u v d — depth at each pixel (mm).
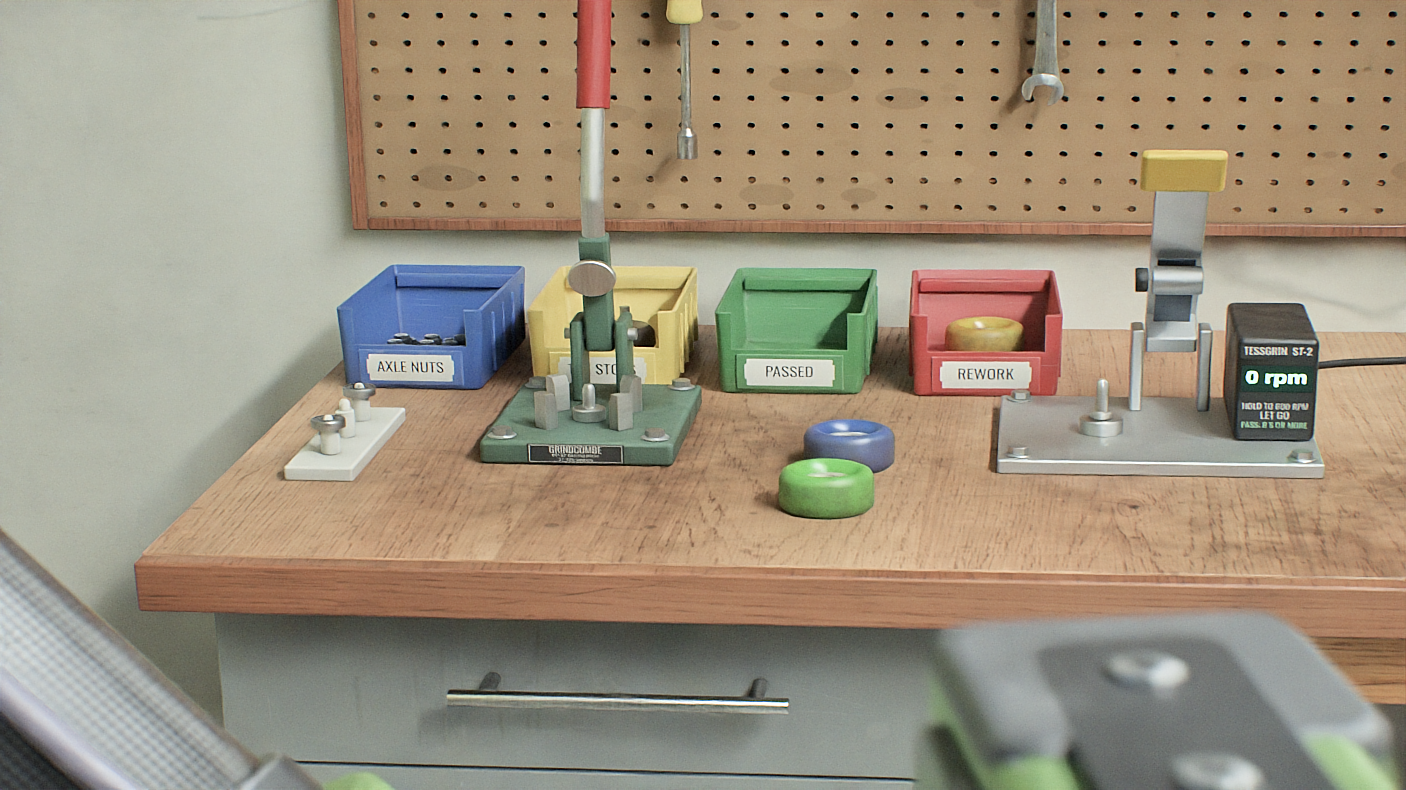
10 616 477
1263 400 1840
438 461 1869
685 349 2102
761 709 1689
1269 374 1833
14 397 2349
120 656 488
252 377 2320
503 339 2112
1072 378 2067
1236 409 1846
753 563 1643
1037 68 2100
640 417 1908
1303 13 2096
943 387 2013
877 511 1742
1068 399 1967
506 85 2182
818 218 2194
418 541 1694
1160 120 2137
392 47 2180
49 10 2224
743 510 1748
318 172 2249
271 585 1658
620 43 2160
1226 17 2103
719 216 2202
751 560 1648
